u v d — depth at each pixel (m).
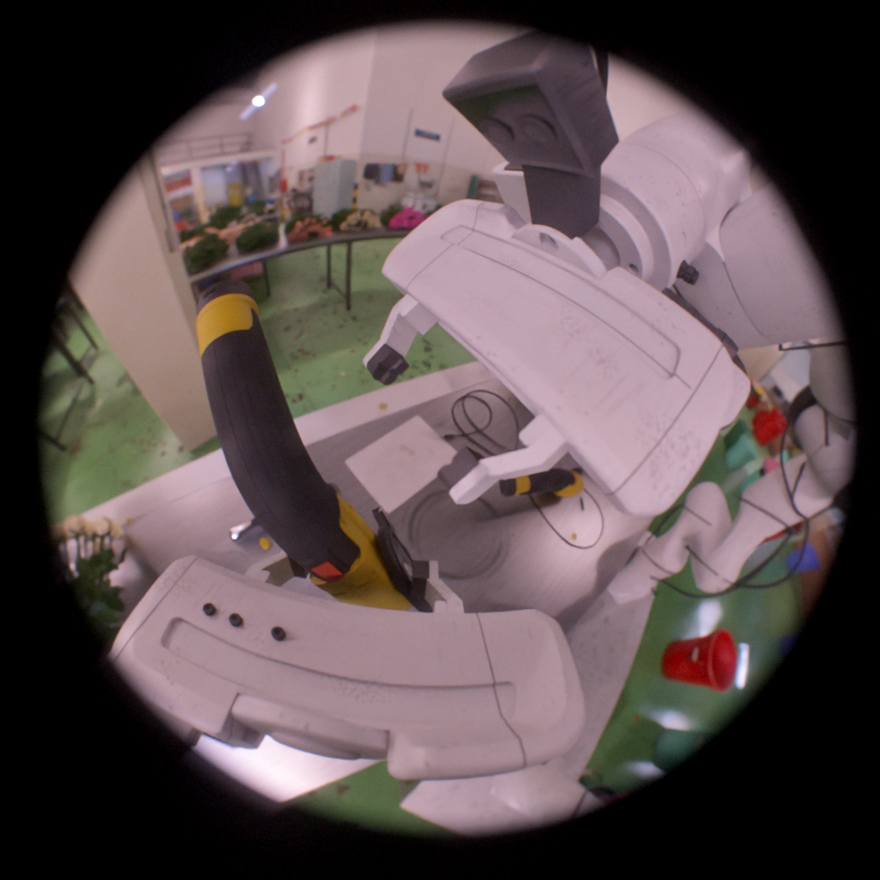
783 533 1.253
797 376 3.625
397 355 0.145
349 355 2.008
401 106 3.037
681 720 0.600
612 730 0.644
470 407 0.712
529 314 0.096
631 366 0.074
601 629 0.504
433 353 2.201
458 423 0.671
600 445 0.074
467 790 0.216
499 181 0.122
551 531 0.537
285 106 4.024
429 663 0.074
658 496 0.062
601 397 0.077
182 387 0.958
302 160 5.135
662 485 0.062
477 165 5.609
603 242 0.105
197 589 0.071
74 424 0.885
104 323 0.442
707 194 0.059
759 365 5.196
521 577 0.465
